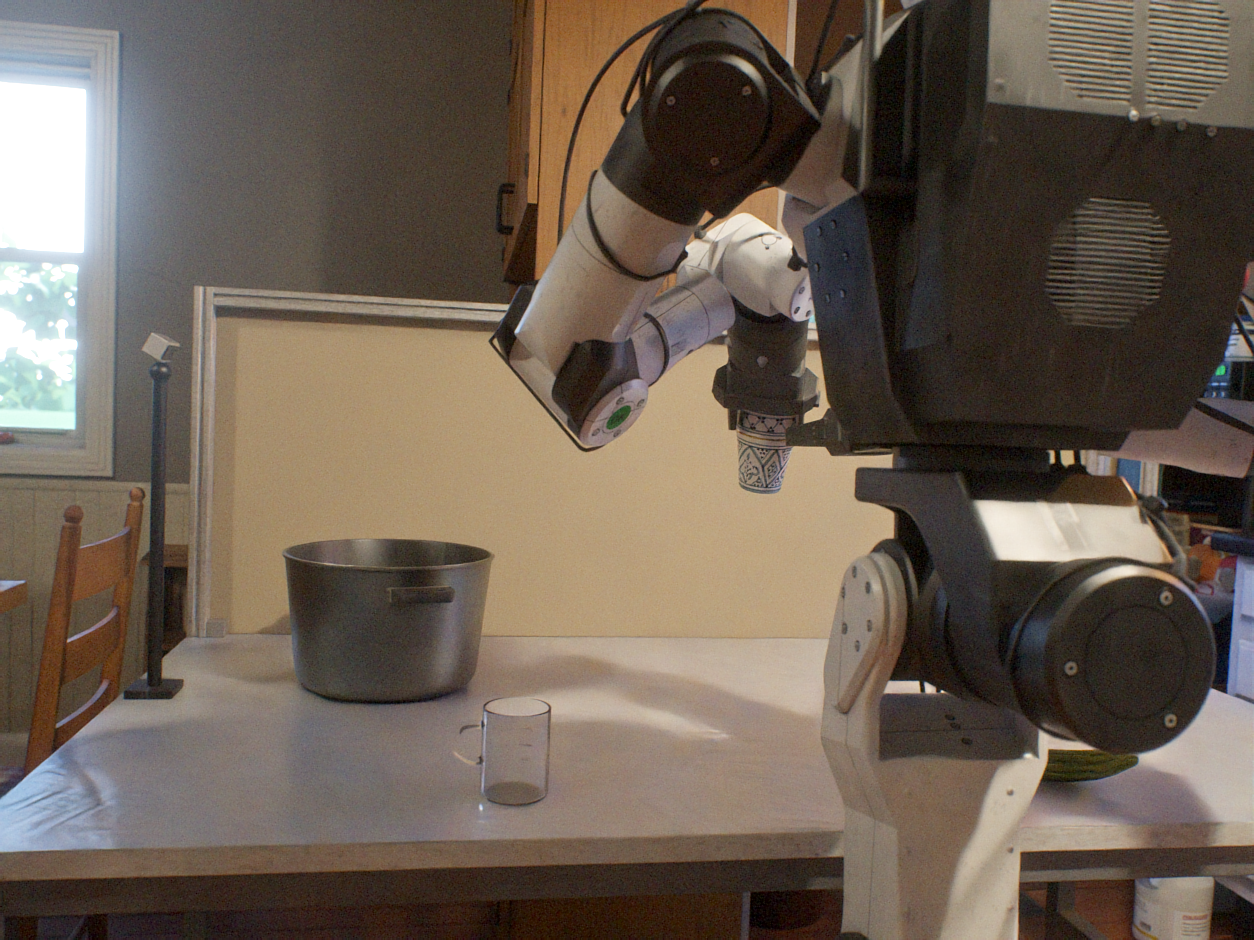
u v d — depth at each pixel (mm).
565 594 1814
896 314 722
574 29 1900
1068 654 601
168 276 2930
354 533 1749
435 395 1758
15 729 2941
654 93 695
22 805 980
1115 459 2646
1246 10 636
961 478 696
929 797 804
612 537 1822
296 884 932
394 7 2979
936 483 726
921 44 698
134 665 2979
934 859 801
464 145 3031
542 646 1735
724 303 995
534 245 2374
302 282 2986
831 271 793
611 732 1283
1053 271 644
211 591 1717
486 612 1794
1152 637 610
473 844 946
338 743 1197
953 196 646
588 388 858
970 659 692
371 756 1158
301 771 1102
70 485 2920
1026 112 614
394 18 2981
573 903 1998
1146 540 678
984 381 657
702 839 981
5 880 883
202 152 2924
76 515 1449
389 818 987
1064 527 675
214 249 2944
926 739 832
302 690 1409
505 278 3021
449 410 1763
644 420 1818
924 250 683
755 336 1079
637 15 1916
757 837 990
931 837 802
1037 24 613
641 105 701
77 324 2965
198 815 974
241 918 2224
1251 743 1356
